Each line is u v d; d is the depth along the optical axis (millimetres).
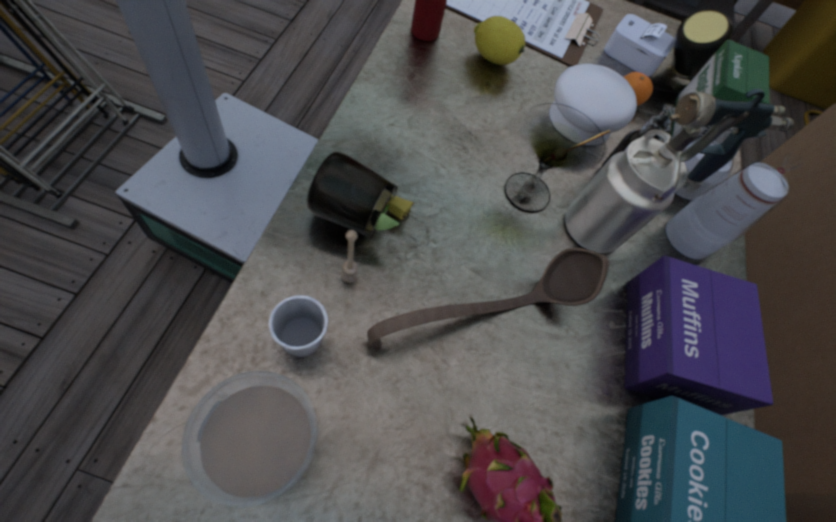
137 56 1807
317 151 669
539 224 677
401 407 523
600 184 594
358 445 497
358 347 547
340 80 1934
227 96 1405
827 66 2255
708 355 525
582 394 567
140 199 1199
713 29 799
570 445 536
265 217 1237
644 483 481
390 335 560
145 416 1239
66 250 1408
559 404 557
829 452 871
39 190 1483
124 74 1755
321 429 499
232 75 1845
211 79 1817
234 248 1181
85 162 1556
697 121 471
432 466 500
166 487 451
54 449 1171
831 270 989
